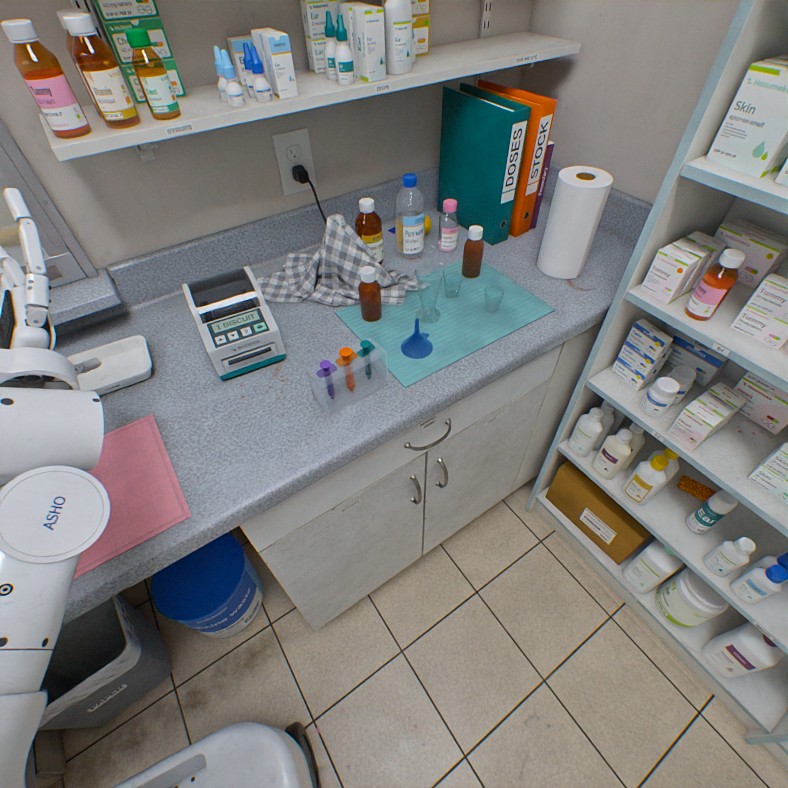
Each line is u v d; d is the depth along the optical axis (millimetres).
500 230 1099
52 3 641
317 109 943
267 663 1288
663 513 1131
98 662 1274
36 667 312
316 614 1158
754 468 894
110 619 1209
